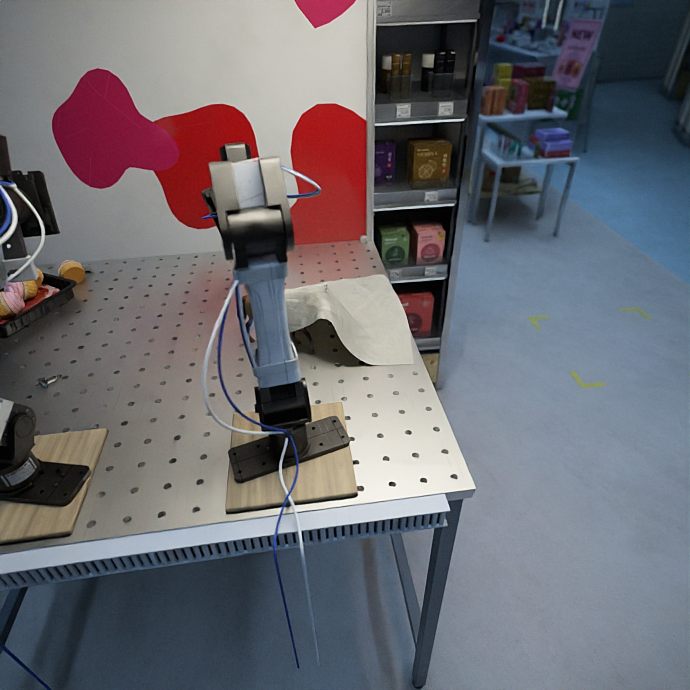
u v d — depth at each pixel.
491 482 1.828
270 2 1.101
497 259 3.273
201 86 1.182
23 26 1.071
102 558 0.679
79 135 1.212
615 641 1.390
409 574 1.337
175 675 1.346
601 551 1.603
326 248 1.446
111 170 1.270
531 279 3.045
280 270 0.626
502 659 1.358
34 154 1.225
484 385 2.263
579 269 3.133
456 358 2.429
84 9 1.066
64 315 1.180
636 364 2.360
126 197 1.317
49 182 1.269
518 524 1.686
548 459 1.909
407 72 1.480
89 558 0.680
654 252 3.294
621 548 1.610
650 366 2.346
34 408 0.921
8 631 1.271
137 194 1.316
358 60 1.193
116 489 0.768
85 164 1.254
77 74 1.135
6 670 1.371
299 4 1.110
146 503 0.745
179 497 0.752
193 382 0.970
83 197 1.302
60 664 1.377
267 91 1.207
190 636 1.424
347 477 0.762
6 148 0.664
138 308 1.198
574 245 3.412
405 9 1.346
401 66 1.559
